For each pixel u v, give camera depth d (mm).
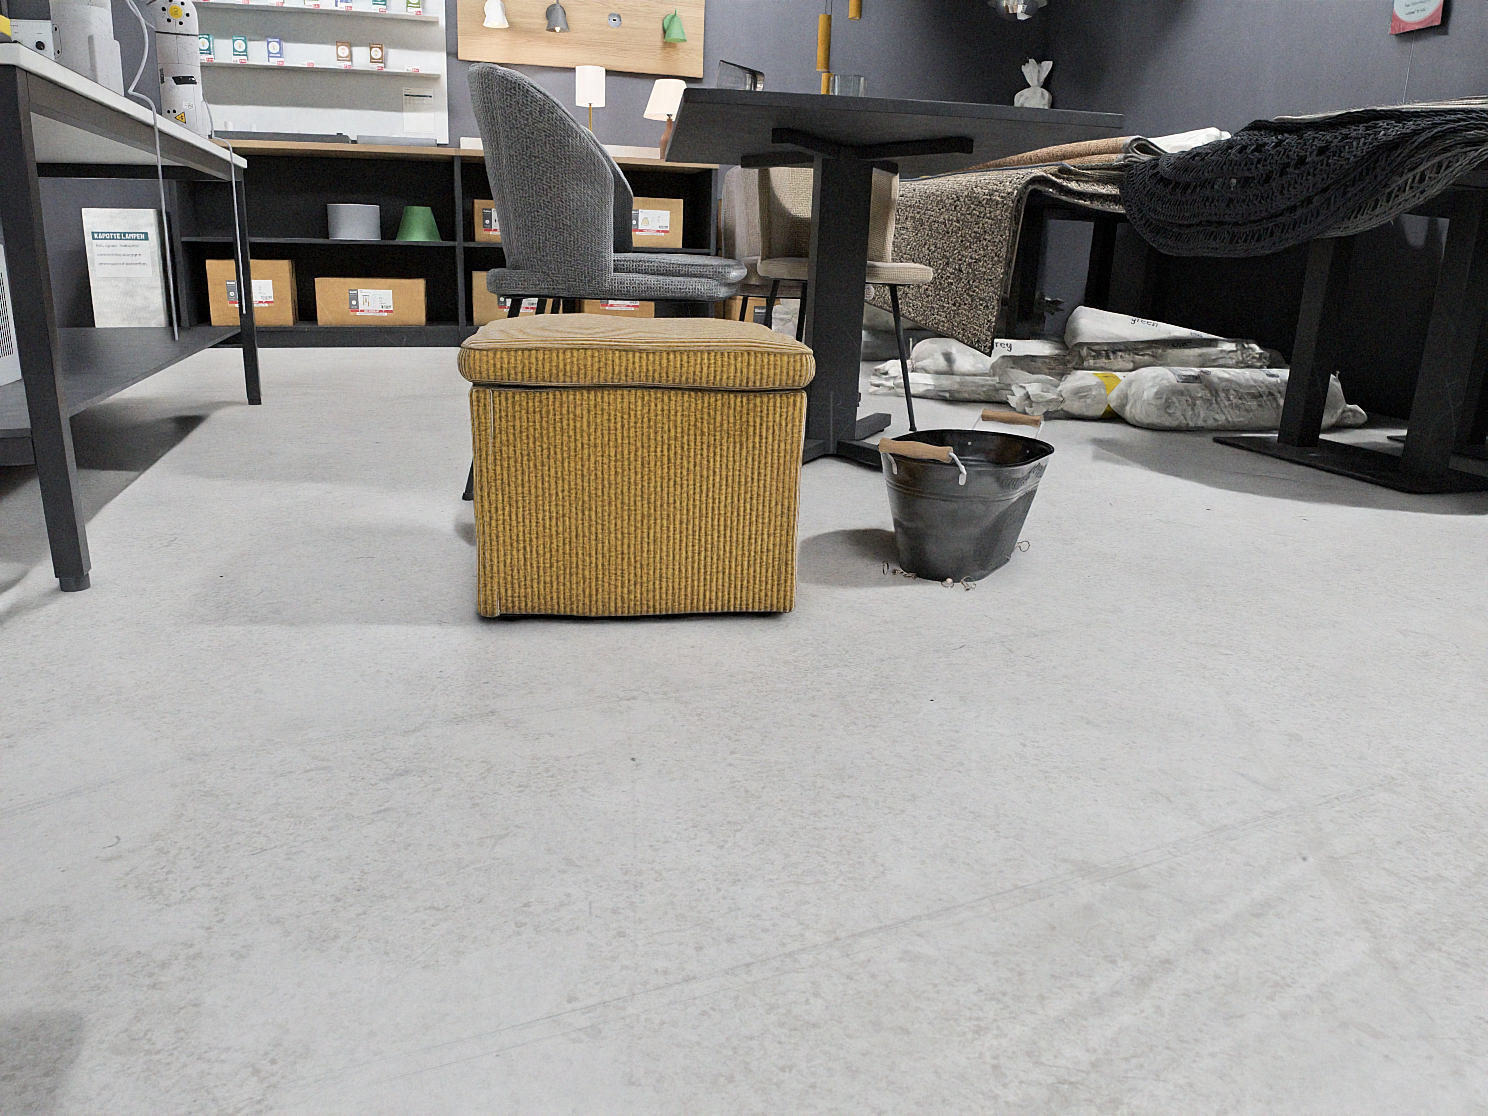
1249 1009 660
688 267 1835
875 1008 656
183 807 856
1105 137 5231
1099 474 2403
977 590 1514
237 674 1127
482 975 673
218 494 1925
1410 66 3519
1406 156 1984
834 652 1257
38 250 1240
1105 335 3866
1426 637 1376
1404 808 921
